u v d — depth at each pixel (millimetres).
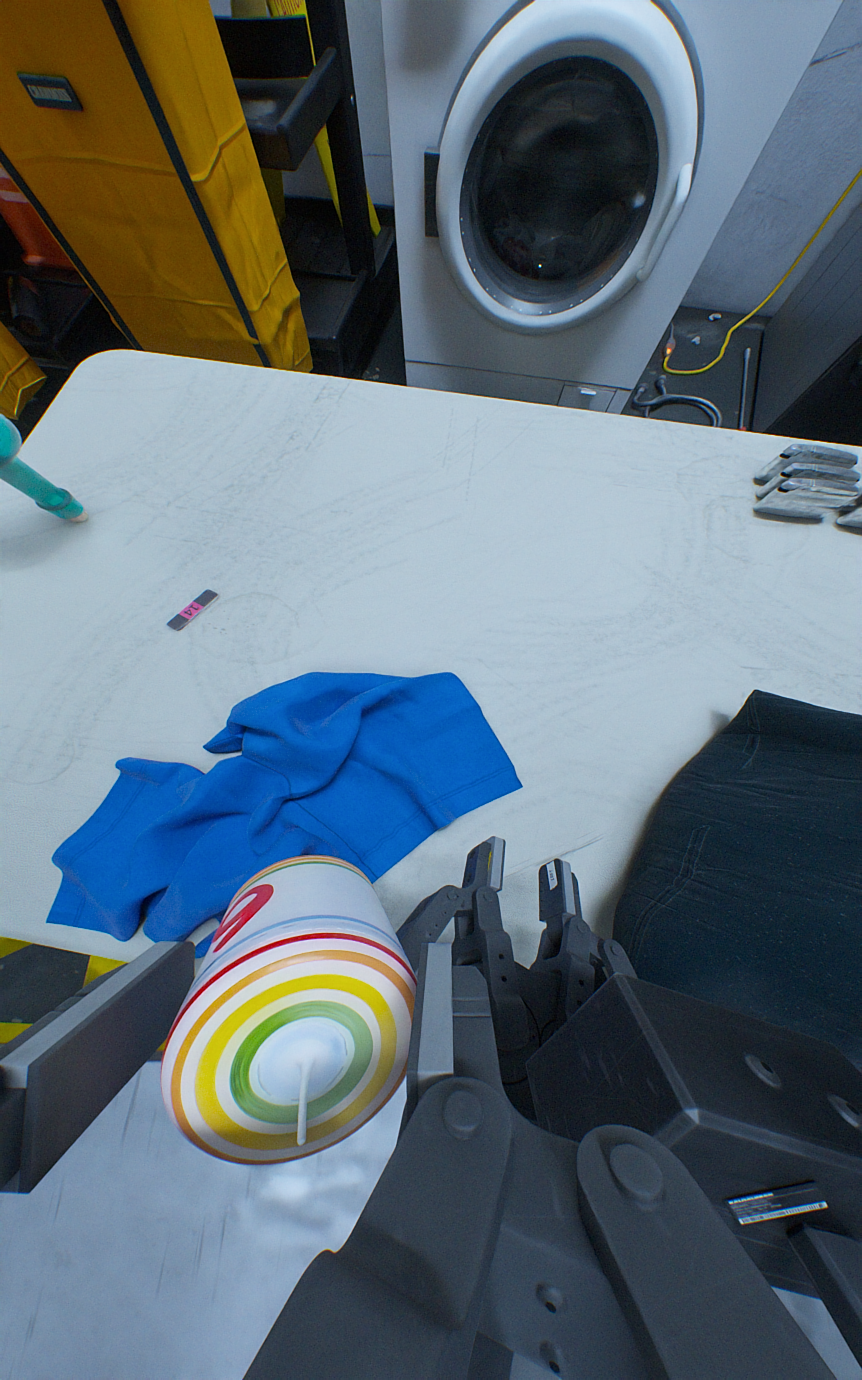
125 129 645
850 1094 89
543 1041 151
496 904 191
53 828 329
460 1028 70
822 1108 82
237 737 328
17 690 359
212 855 295
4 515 406
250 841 300
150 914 291
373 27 1026
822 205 1189
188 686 359
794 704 287
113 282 887
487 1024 71
